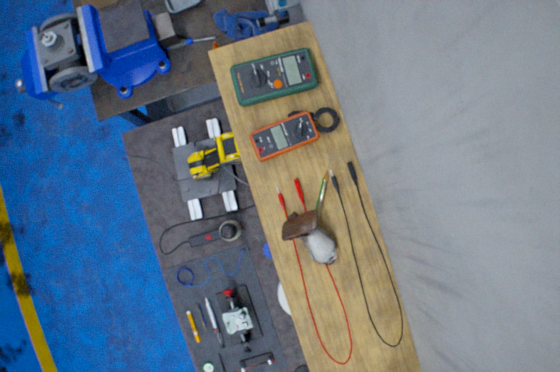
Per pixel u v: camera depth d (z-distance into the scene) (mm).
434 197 627
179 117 1746
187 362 2456
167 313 2467
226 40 1668
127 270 2476
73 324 2462
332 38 925
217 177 1682
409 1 484
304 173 1077
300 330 1062
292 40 1090
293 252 1070
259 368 1705
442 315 752
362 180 1077
